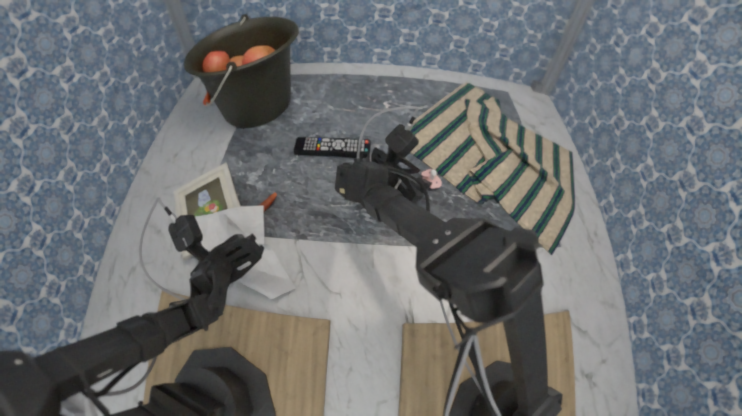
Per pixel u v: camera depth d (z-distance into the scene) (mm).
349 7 758
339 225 617
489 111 809
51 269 374
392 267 573
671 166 386
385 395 440
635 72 464
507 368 433
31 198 329
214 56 631
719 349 226
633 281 483
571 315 501
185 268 554
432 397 421
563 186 682
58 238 401
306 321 496
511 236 250
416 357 463
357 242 598
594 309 503
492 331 482
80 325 436
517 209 639
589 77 659
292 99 834
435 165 701
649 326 401
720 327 235
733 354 200
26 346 281
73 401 342
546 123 825
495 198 659
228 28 691
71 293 424
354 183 454
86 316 458
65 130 404
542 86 888
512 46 808
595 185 675
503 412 334
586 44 640
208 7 718
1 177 260
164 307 485
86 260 486
